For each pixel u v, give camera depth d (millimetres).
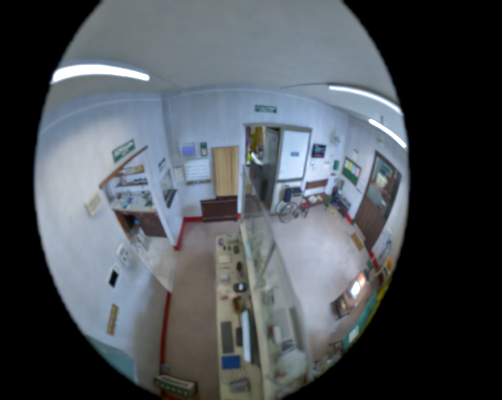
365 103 493
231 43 546
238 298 1040
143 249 2361
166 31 317
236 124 2204
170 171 2449
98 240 541
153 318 916
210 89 1911
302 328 201
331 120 2097
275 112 2096
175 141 2272
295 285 1573
